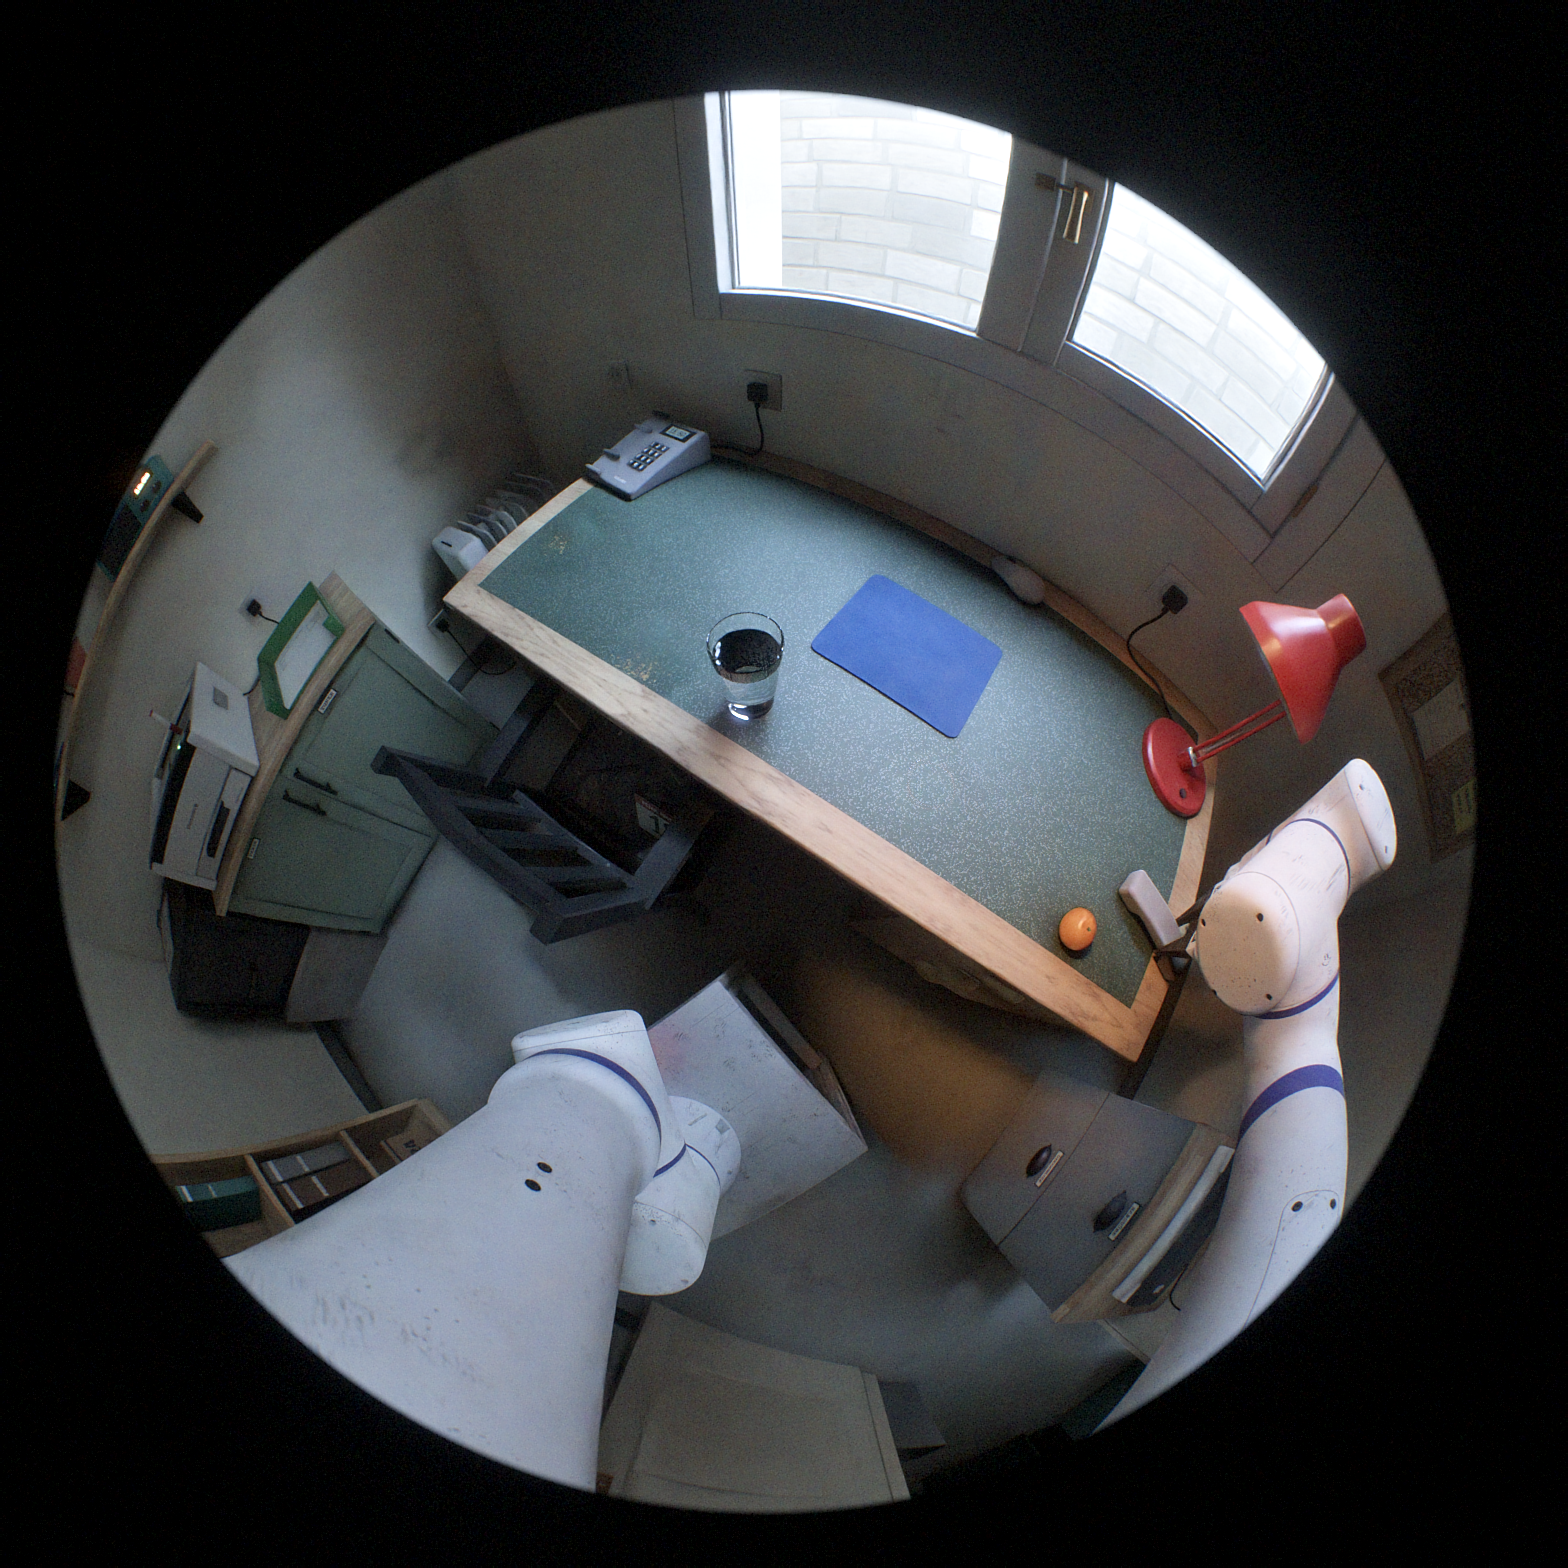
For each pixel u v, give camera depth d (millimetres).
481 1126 161
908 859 486
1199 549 349
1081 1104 720
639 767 838
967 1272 790
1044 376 310
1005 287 211
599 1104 260
